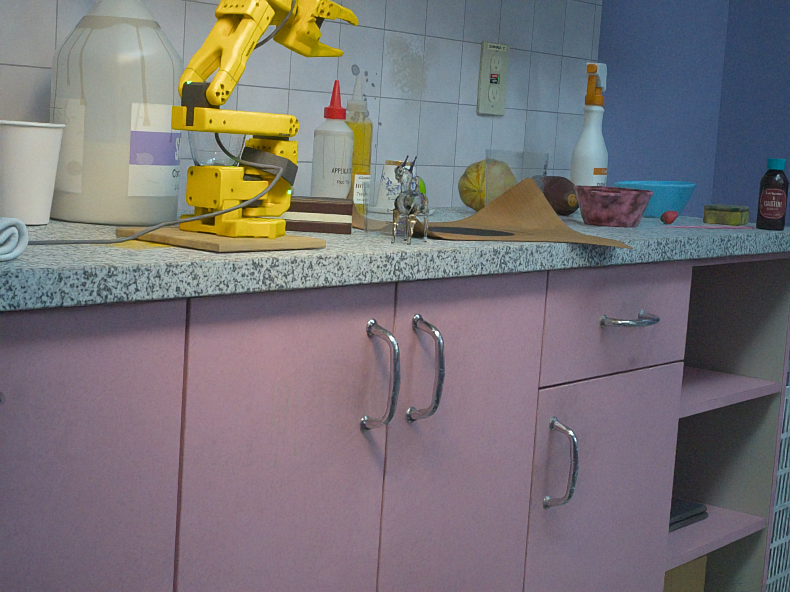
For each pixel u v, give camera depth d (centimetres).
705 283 264.8
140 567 134.2
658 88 301.6
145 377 131.7
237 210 149.1
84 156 163.1
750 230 236.9
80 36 163.8
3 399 115.0
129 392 130.3
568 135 273.9
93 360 126.5
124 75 162.1
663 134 305.9
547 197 242.9
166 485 135.5
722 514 260.1
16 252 122.2
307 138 215.2
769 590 284.7
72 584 127.8
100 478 128.9
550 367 188.4
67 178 164.3
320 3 155.0
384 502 163.2
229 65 144.3
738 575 263.8
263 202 155.4
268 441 146.2
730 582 264.9
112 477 130.0
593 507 202.5
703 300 265.3
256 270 138.7
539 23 261.1
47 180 157.2
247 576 146.2
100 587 130.5
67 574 127.2
